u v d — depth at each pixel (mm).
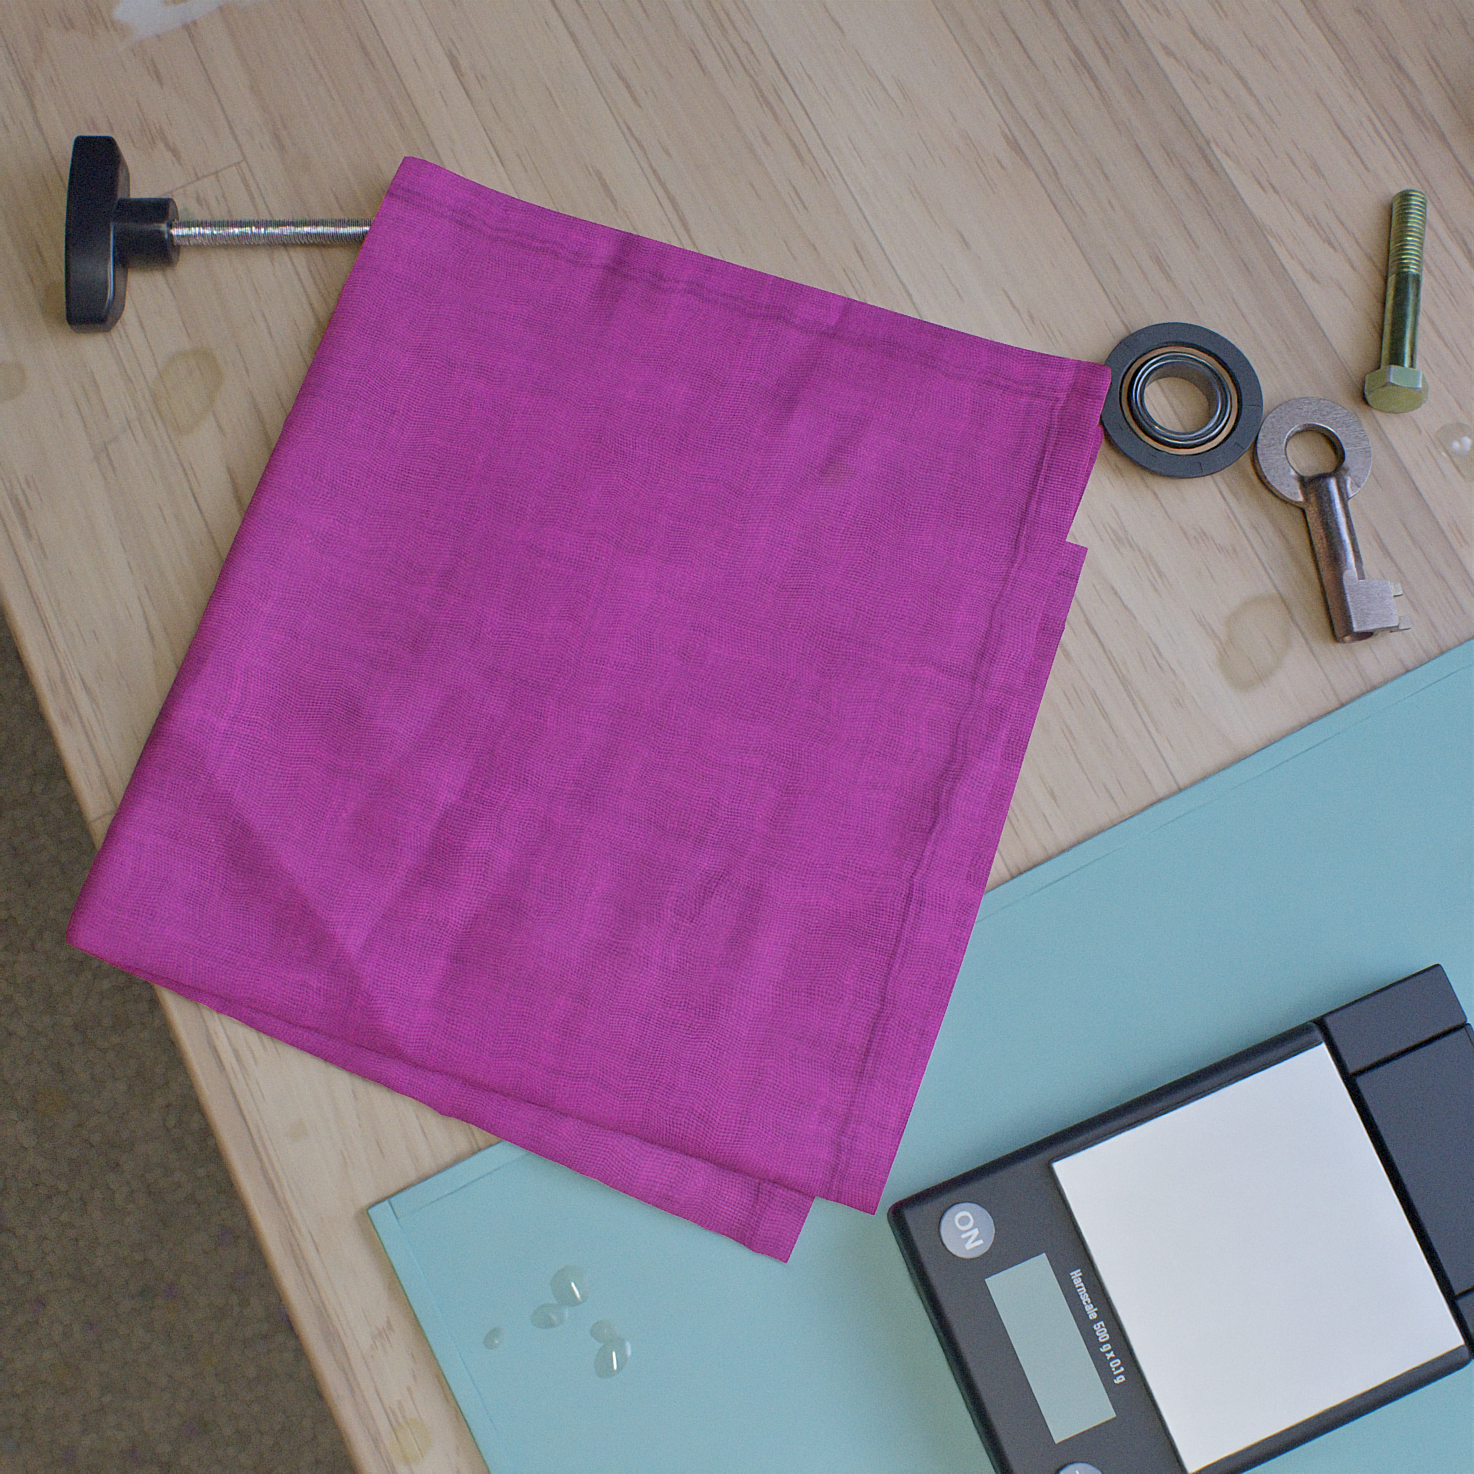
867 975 421
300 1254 413
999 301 469
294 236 464
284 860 429
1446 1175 400
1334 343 467
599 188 475
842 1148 413
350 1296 411
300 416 451
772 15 488
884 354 462
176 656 445
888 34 487
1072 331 467
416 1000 421
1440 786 438
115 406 460
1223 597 451
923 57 485
